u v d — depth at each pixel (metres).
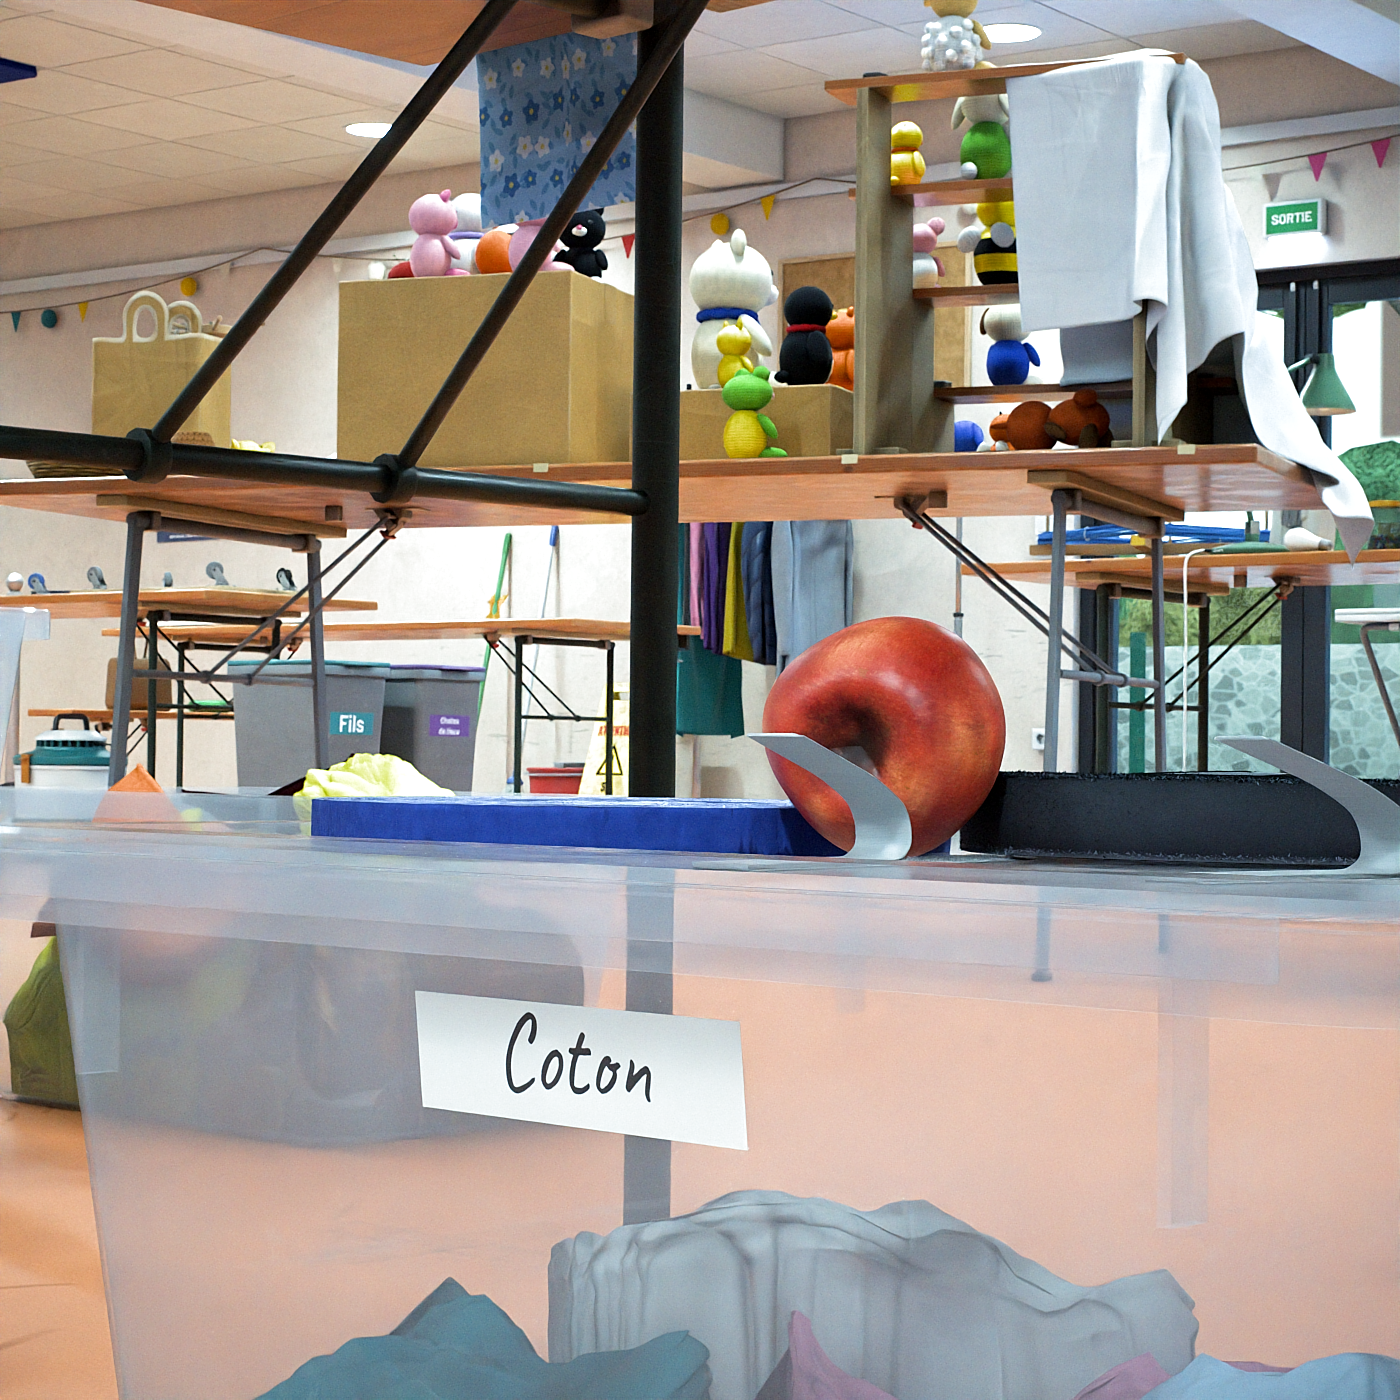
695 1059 0.797
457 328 4.687
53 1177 2.212
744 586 11.486
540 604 12.684
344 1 1.680
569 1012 0.830
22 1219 2.013
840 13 10.401
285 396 13.724
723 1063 0.790
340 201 1.245
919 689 0.879
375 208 13.422
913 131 4.578
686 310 12.386
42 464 5.038
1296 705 10.817
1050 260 4.341
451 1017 0.865
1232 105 10.942
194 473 1.337
